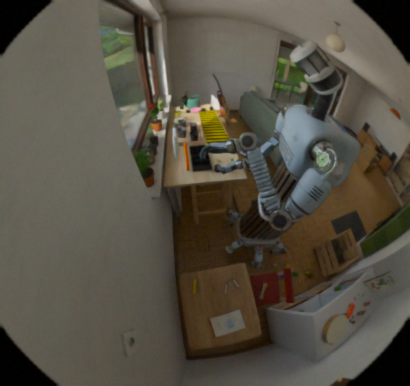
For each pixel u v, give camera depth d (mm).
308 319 483
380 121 2067
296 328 556
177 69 2485
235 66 2519
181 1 749
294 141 514
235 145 536
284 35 1713
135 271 465
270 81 2794
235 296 816
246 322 693
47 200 153
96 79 264
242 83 2871
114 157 426
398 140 1452
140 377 160
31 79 66
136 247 526
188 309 766
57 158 180
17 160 87
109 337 183
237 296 815
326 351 255
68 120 197
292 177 636
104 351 136
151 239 744
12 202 78
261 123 2233
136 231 557
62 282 142
